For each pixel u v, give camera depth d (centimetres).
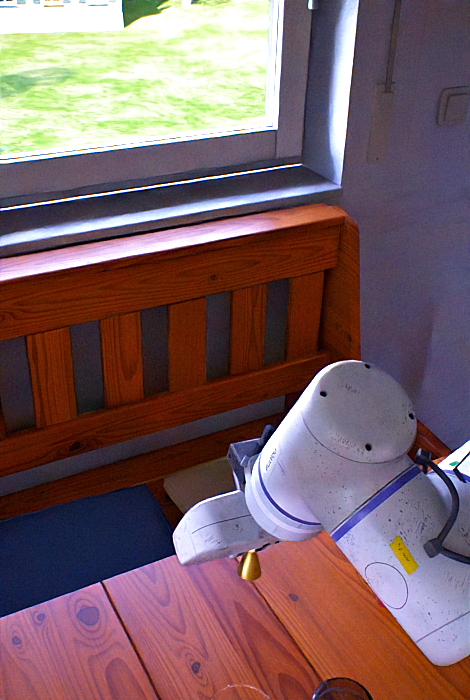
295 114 166.9
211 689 87.6
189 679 88.6
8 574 134.8
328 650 92.4
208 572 102.1
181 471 163.9
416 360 208.3
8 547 139.6
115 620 95.2
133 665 89.9
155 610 96.6
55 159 146.8
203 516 80.6
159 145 155.5
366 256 182.5
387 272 188.1
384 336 198.1
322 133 170.8
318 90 168.6
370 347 197.5
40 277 133.8
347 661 91.2
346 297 166.2
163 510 153.6
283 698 86.9
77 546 140.7
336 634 94.3
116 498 151.6
